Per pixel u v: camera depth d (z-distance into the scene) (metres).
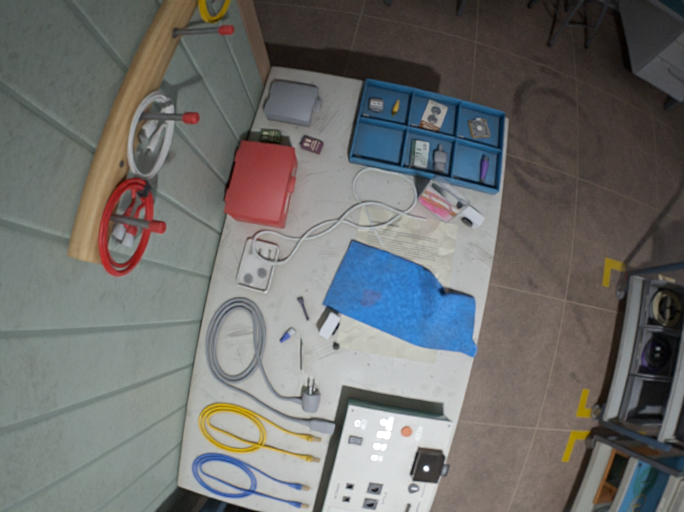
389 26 1.865
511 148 1.796
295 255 0.883
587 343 1.698
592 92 1.842
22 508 0.273
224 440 0.838
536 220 1.759
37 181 0.293
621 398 1.501
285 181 0.808
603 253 1.745
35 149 0.279
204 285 0.866
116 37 0.343
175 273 0.691
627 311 1.548
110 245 0.456
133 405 0.583
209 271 0.879
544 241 1.749
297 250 0.884
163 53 0.402
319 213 0.893
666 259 1.743
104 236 0.372
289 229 0.889
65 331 0.382
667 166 1.803
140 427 0.616
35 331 0.325
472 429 1.659
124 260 0.501
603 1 1.849
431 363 0.859
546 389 1.676
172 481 0.813
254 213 0.801
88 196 0.363
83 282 0.408
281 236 0.882
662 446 1.038
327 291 0.875
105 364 0.483
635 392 1.498
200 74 0.587
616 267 1.737
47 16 0.228
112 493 0.508
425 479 0.756
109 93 0.369
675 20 1.185
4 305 0.272
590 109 1.829
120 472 0.540
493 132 0.912
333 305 0.863
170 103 0.448
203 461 0.829
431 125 0.911
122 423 0.545
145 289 0.582
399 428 0.769
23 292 0.300
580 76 1.851
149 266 0.582
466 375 0.856
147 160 0.502
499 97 1.825
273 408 0.848
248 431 0.841
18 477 0.277
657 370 1.508
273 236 0.887
